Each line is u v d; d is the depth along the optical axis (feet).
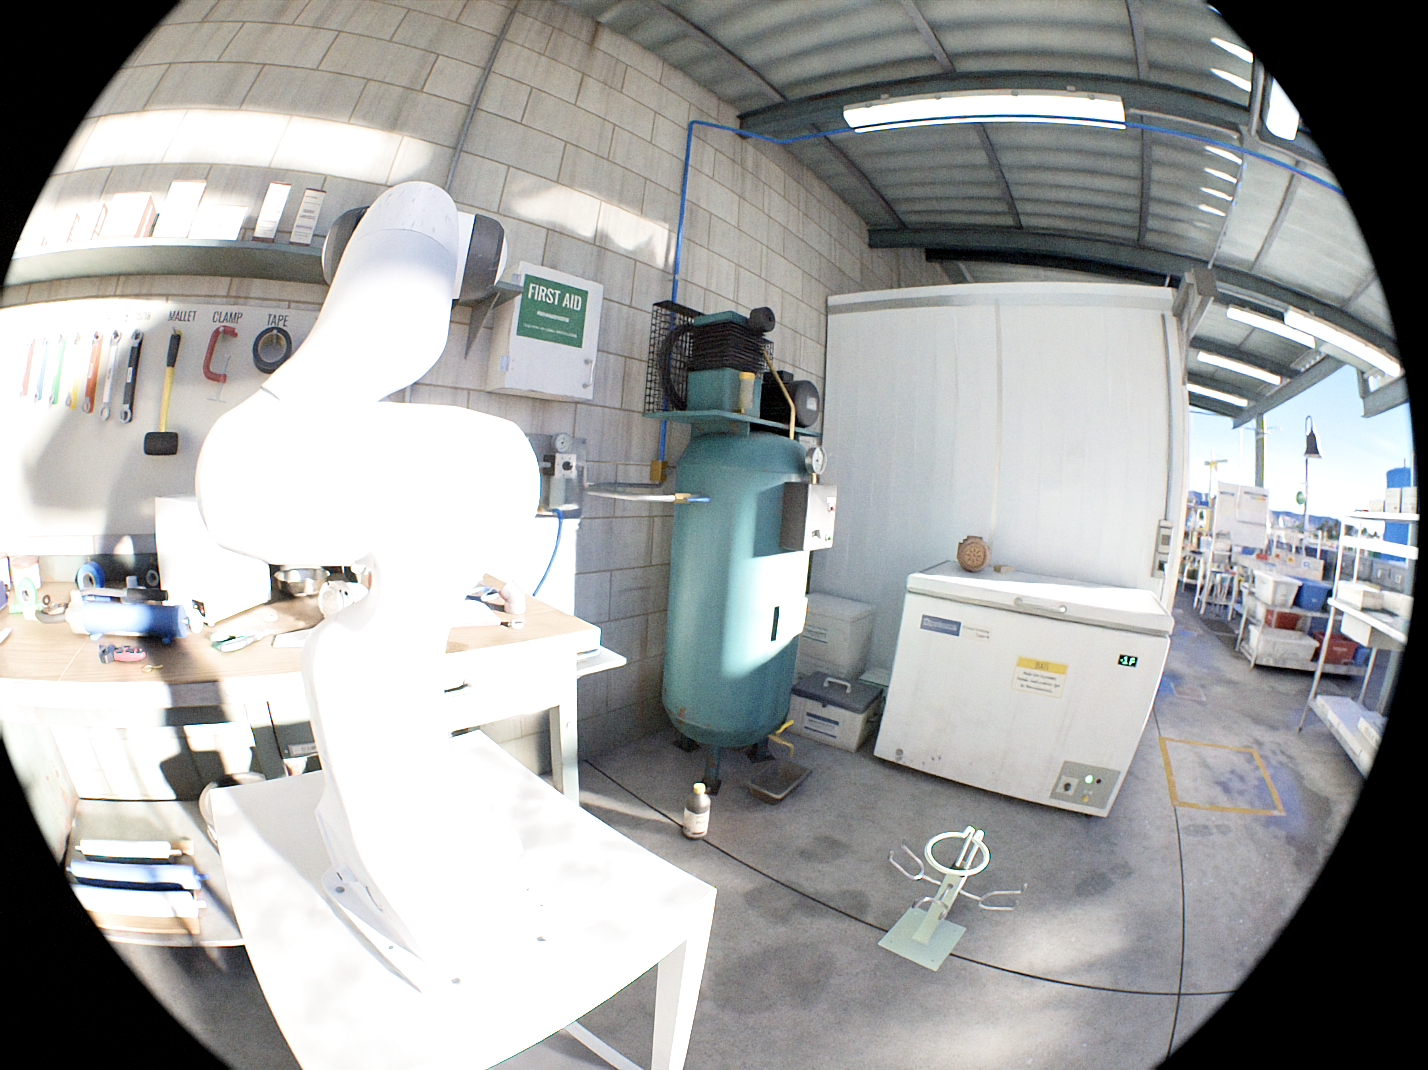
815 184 8.921
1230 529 11.826
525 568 5.373
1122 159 4.382
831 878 4.057
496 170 4.335
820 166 8.591
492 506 0.962
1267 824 2.069
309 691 0.817
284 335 2.992
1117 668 4.112
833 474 9.453
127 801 1.718
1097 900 2.713
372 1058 0.347
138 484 2.213
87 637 1.165
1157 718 6.207
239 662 1.754
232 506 0.670
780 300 8.299
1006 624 5.171
